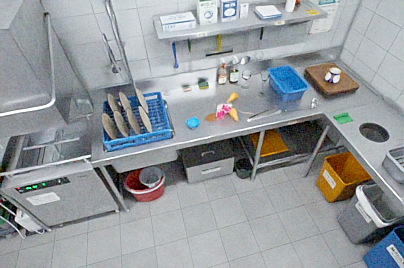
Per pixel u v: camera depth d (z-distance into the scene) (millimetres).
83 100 2145
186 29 1782
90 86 2151
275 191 2604
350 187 2278
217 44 2177
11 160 1932
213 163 2519
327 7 2192
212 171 2619
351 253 2185
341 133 1940
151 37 1983
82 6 1707
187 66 2257
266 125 2021
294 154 2634
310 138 3076
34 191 1875
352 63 2474
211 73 2358
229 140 2804
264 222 2388
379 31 2122
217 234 2323
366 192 2069
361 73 2395
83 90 2077
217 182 2693
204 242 2277
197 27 1799
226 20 1848
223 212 2465
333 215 2417
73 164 1893
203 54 2212
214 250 2229
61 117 1502
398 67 2028
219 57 2276
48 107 1368
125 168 2079
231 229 2351
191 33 1740
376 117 2063
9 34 1120
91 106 2209
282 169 2784
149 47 2038
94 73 2076
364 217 1998
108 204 2285
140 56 2073
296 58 2494
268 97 2266
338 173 2665
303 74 2488
